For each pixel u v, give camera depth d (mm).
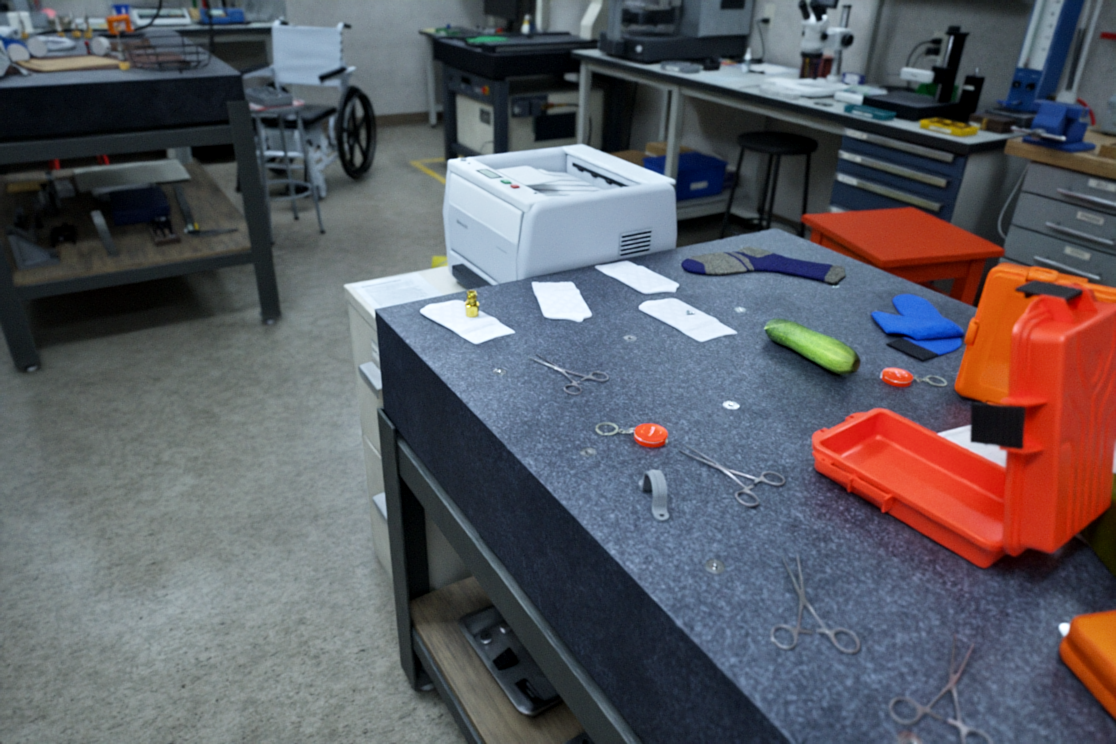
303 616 1887
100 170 3906
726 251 1603
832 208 3145
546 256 1460
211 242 3106
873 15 3553
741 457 968
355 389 2820
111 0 5173
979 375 1073
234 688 1704
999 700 666
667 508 877
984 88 3284
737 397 1094
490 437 1015
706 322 1293
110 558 2041
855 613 748
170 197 3599
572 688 968
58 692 1684
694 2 4040
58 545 2078
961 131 2687
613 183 1637
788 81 3429
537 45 4630
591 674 919
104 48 3047
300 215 4496
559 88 5102
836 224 2573
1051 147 2395
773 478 932
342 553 2080
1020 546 762
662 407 1065
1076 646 684
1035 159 2447
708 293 1411
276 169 5103
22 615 1867
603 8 4753
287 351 3058
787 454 976
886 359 1205
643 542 827
